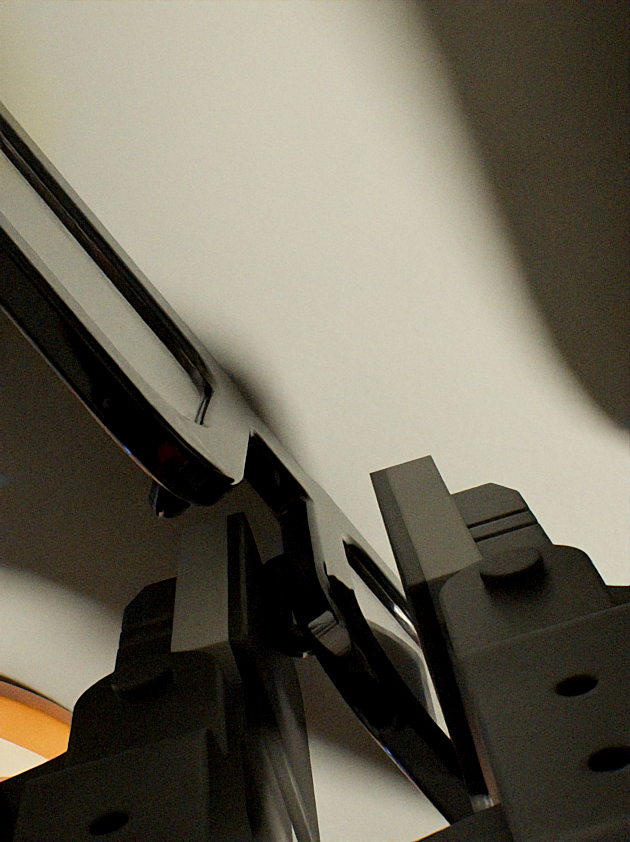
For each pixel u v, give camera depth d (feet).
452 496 0.498
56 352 0.400
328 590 0.449
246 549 0.478
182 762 0.292
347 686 0.432
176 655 0.390
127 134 0.534
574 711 0.265
